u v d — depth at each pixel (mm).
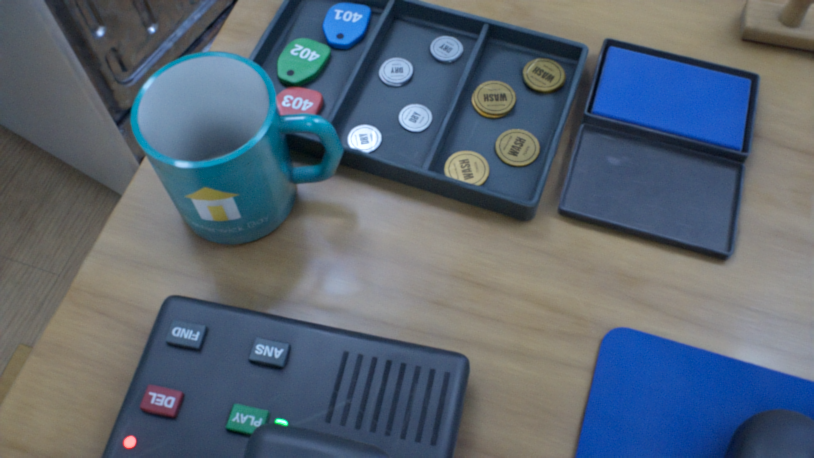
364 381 405
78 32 953
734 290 459
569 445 417
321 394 402
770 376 429
